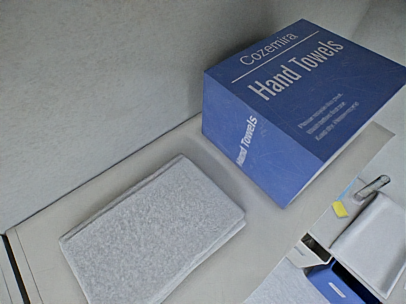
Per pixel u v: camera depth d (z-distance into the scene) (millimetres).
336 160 637
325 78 498
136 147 645
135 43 438
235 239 517
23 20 308
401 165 1430
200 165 625
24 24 311
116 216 503
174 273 442
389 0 1076
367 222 1496
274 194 549
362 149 658
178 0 439
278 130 421
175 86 589
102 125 514
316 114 438
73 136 482
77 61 389
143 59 473
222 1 511
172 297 455
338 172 615
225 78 496
